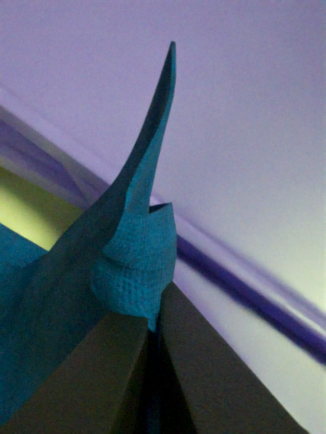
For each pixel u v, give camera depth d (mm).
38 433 88
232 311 201
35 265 165
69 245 151
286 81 206
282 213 198
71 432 89
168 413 108
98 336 108
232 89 205
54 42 205
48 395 95
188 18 209
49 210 234
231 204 198
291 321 195
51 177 216
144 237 113
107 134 200
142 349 107
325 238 198
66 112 201
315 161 202
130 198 111
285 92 206
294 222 198
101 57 205
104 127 201
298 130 204
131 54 206
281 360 199
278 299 193
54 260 154
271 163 201
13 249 229
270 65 207
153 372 113
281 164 201
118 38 207
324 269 196
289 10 211
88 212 150
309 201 199
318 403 197
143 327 111
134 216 110
